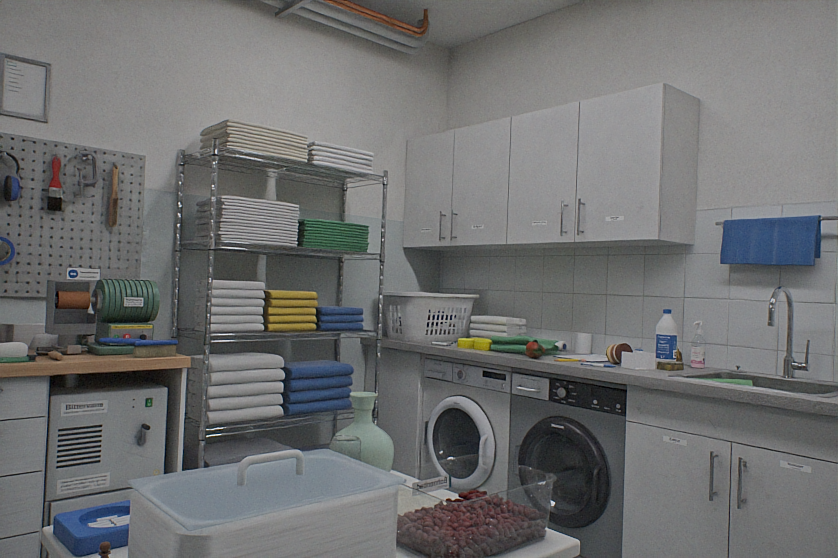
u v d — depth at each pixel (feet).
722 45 9.485
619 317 10.545
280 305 10.121
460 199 11.849
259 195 10.976
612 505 8.514
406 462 11.455
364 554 2.875
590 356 10.131
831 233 8.342
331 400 10.685
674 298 9.864
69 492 7.474
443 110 13.761
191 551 2.409
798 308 8.590
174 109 10.015
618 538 8.432
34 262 8.748
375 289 12.632
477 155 11.572
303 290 11.567
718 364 9.335
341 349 12.125
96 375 8.969
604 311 10.757
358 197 12.332
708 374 8.597
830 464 6.599
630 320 10.397
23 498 7.036
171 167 9.996
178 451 8.196
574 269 11.230
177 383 8.302
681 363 8.837
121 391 7.835
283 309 10.172
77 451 7.523
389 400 11.877
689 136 9.492
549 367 9.071
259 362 9.782
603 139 9.650
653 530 7.976
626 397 8.409
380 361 12.120
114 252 9.409
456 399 10.540
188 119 10.161
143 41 9.701
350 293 12.242
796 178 8.676
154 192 9.833
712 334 9.415
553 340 10.385
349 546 2.821
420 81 13.322
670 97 9.109
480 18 12.232
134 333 8.285
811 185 8.539
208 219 9.643
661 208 8.994
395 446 11.697
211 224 9.074
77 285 8.290
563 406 9.146
